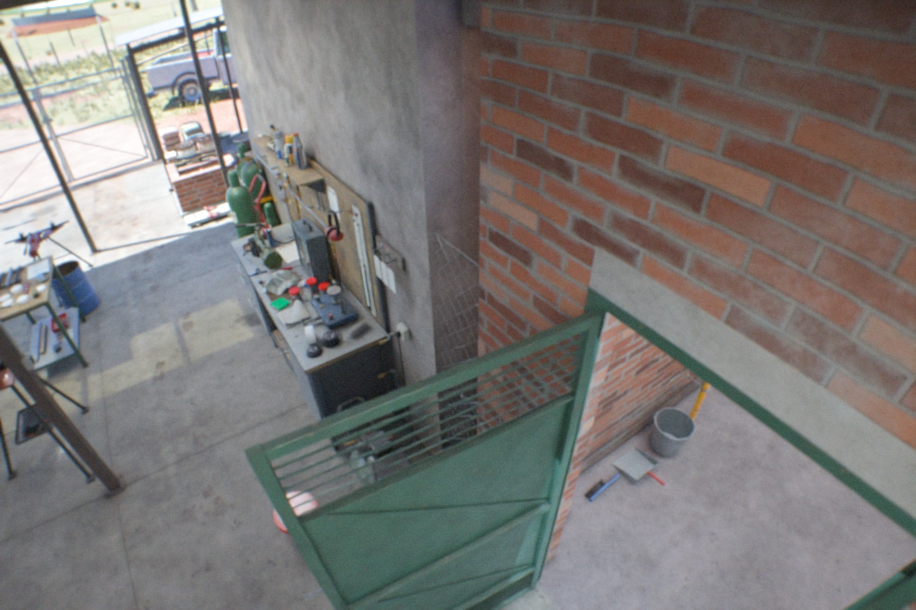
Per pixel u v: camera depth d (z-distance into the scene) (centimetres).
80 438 282.7
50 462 332.3
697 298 112.2
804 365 94.3
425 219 215.2
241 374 410.2
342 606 162.9
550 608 264.6
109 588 262.8
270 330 422.6
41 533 286.7
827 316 86.5
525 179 148.4
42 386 253.8
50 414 261.1
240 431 362.9
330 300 336.2
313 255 342.6
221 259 556.1
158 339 446.0
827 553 278.0
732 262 100.6
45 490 313.0
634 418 337.0
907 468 81.1
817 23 67.8
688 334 118.5
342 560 152.7
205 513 308.1
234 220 429.2
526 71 129.0
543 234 151.6
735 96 85.3
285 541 295.5
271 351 432.7
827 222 80.1
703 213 102.1
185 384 400.4
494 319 198.1
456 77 184.3
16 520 292.5
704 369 117.7
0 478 318.0
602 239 131.3
